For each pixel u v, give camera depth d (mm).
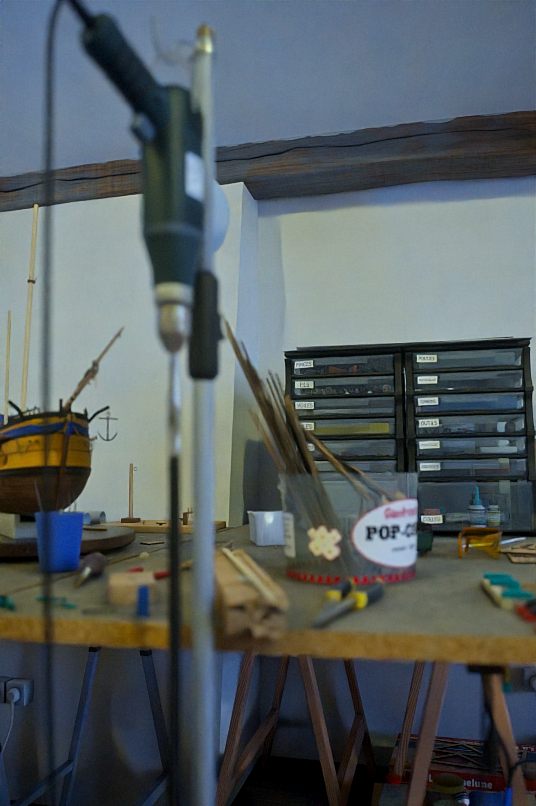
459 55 1754
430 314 2133
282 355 2236
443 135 1961
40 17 1711
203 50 676
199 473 635
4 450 1125
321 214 2252
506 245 2097
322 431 1635
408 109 1943
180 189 595
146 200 601
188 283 606
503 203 2112
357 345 1599
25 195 2289
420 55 1763
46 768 1811
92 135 2116
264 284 2275
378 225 2201
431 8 1629
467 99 1892
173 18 1699
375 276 2188
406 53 1760
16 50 1814
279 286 2262
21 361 2157
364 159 2017
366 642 621
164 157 594
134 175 2195
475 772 1675
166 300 597
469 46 1725
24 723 1857
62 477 1080
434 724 898
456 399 1564
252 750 1756
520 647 592
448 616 686
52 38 488
